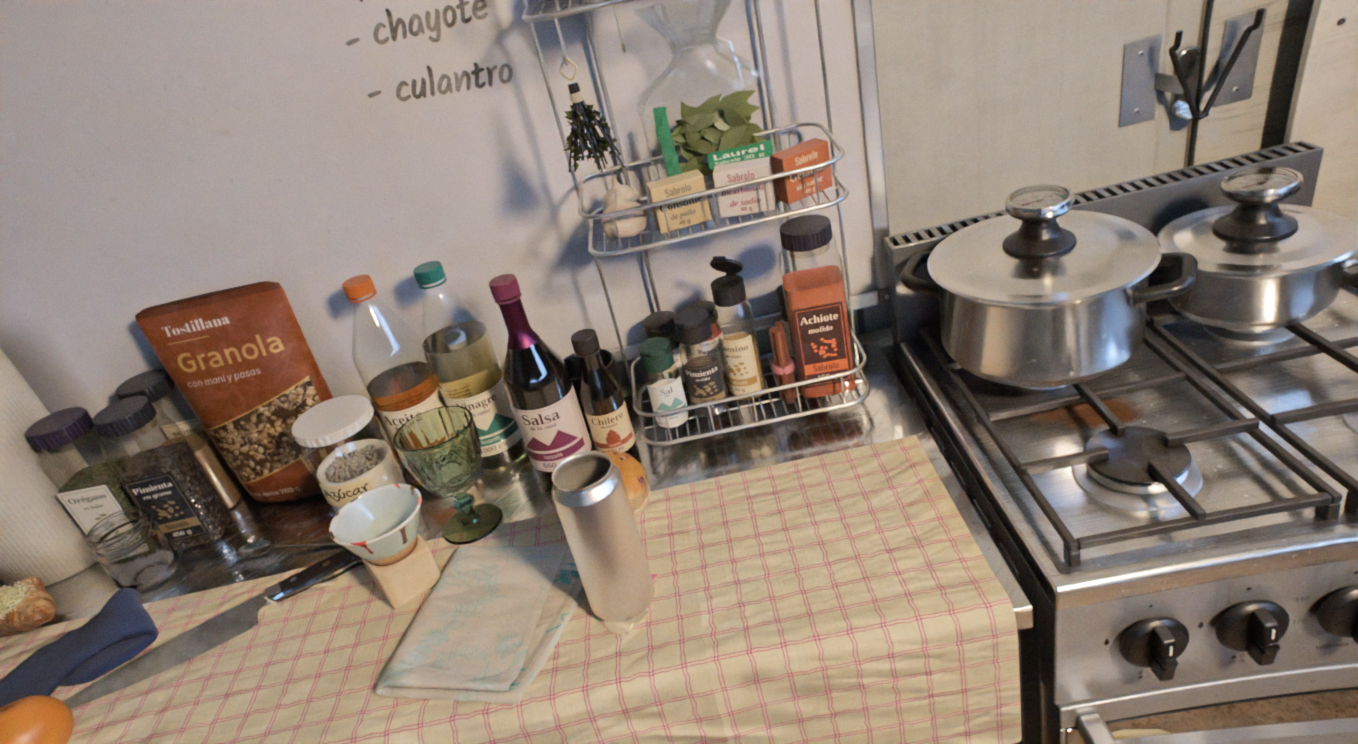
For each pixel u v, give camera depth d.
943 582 0.835
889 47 1.094
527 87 1.023
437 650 0.885
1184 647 0.804
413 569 0.957
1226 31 1.108
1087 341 0.924
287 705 0.880
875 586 0.848
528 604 0.915
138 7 0.958
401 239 1.102
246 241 1.090
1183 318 1.035
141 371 1.166
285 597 1.011
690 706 0.817
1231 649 0.812
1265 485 0.837
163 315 1.071
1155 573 0.773
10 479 1.078
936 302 1.139
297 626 0.974
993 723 0.859
